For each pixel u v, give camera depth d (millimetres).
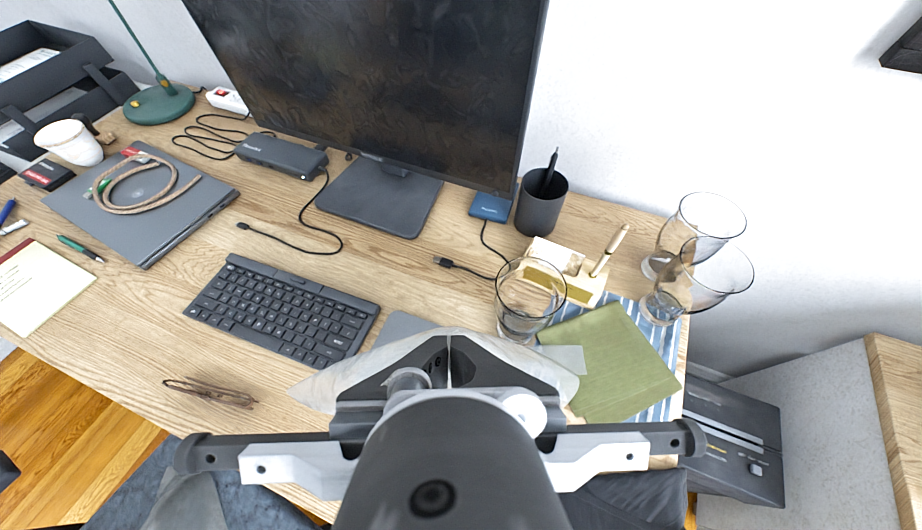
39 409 1167
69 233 618
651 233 608
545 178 558
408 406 89
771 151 498
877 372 625
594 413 449
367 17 380
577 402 454
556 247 541
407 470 63
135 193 640
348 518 59
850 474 615
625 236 605
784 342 835
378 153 564
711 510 908
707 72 450
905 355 632
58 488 1047
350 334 496
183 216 609
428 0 340
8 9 965
